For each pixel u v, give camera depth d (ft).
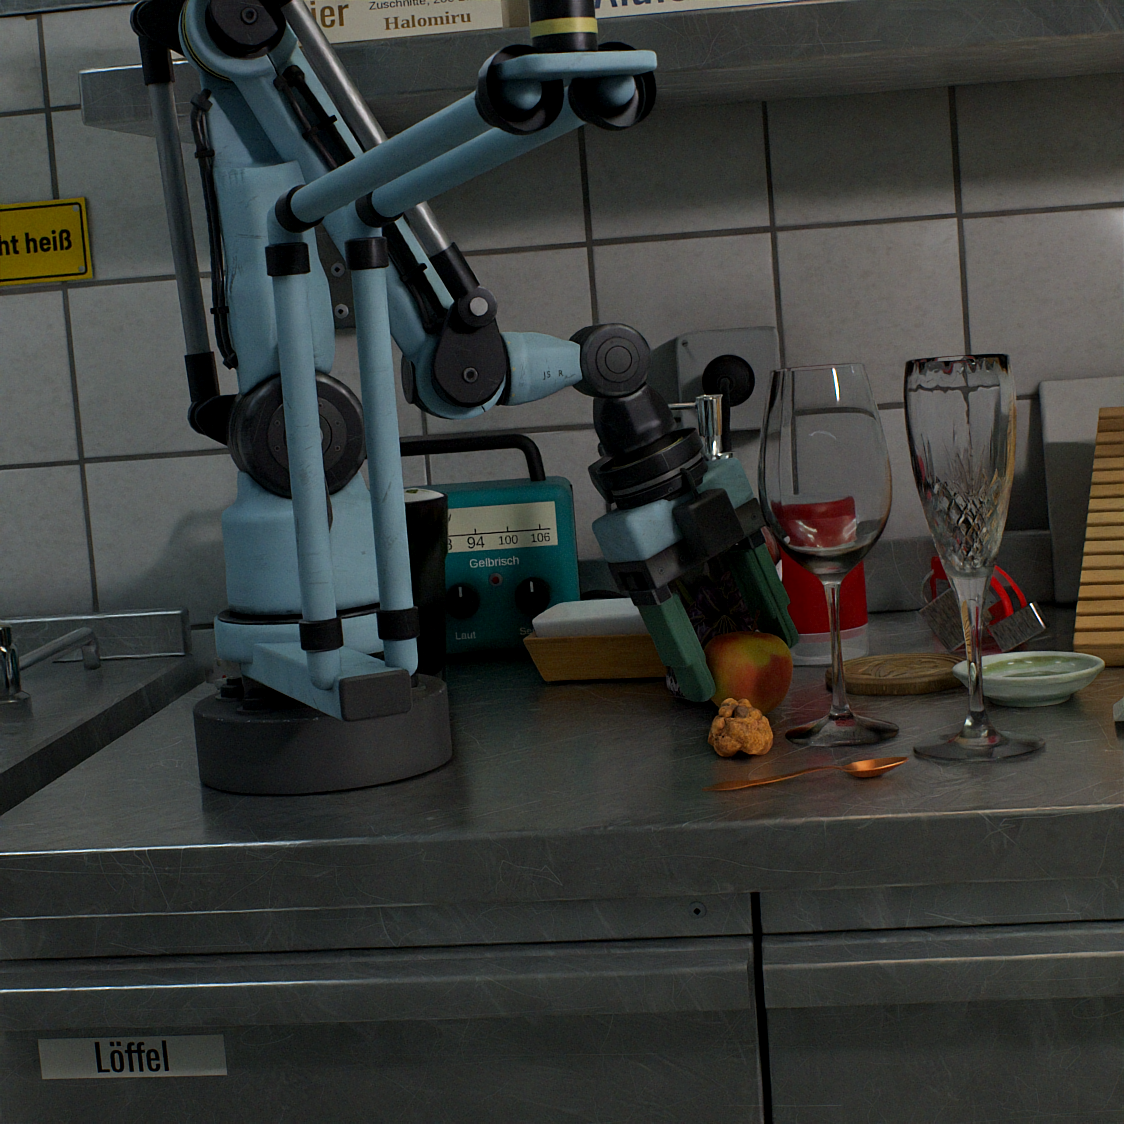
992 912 3.999
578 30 3.132
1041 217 6.017
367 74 5.053
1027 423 6.090
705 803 4.068
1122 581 5.164
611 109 3.228
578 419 6.246
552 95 3.199
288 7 4.300
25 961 4.245
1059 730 4.441
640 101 3.252
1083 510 5.949
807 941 4.011
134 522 6.448
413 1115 4.145
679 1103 4.076
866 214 6.077
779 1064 4.043
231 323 4.479
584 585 6.179
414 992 4.001
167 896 4.067
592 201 6.168
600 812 4.062
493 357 4.517
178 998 4.060
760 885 3.923
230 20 4.316
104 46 6.290
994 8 4.859
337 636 3.964
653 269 6.167
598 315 6.204
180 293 4.642
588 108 3.180
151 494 6.431
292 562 4.426
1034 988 3.856
